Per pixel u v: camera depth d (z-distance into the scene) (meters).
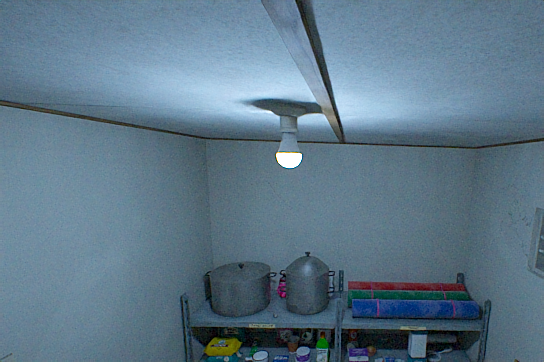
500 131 1.063
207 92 0.593
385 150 1.914
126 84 0.549
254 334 2.101
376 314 1.694
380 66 0.400
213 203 1.952
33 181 0.867
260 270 1.810
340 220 1.996
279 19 0.256
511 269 1.475
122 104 0.765
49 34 0.330
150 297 1.395
